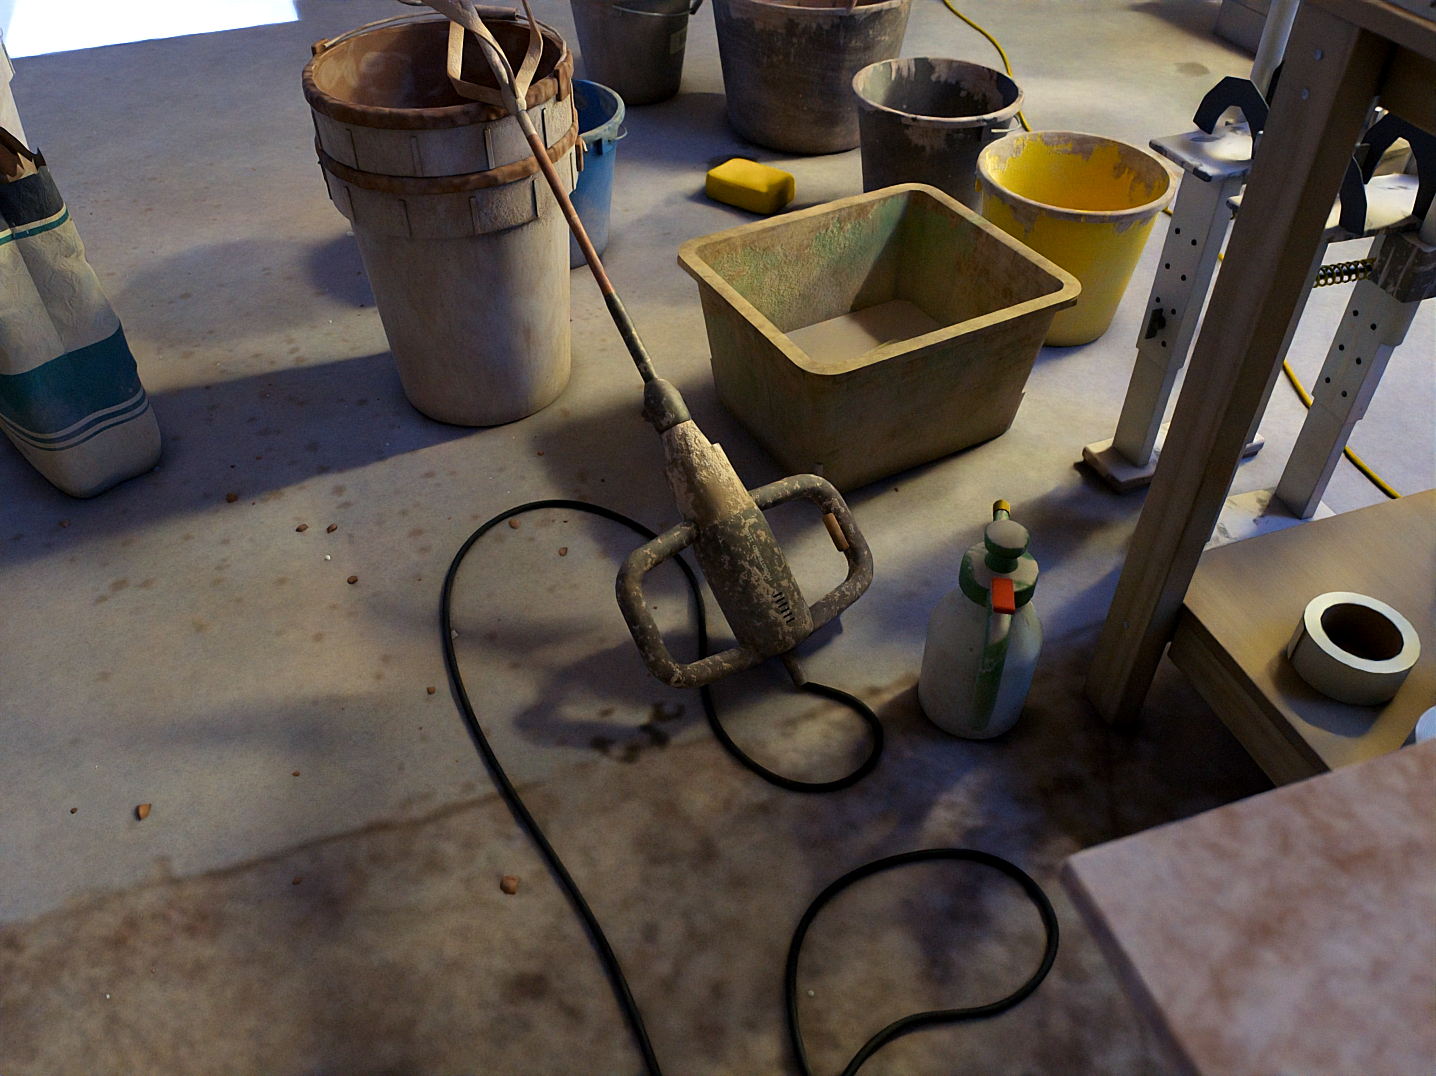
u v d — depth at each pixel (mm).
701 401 1817
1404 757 546
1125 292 2069
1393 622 1119
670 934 1143
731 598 1346
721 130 2601
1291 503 1570
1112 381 1859
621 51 2605
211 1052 1052
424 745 1318
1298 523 1555
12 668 1403
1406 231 1225
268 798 1263
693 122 2635
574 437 1749
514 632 1449
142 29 3161
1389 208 1237
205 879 1187
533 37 1423
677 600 1491
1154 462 1654
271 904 1166
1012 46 3016
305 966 1116
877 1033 1058
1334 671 1092
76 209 2333
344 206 1532
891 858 1197
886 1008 1086
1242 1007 455
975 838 1225
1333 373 1442
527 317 1659
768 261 1735
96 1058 1045
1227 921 483
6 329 1441
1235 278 973
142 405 1626
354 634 1447
